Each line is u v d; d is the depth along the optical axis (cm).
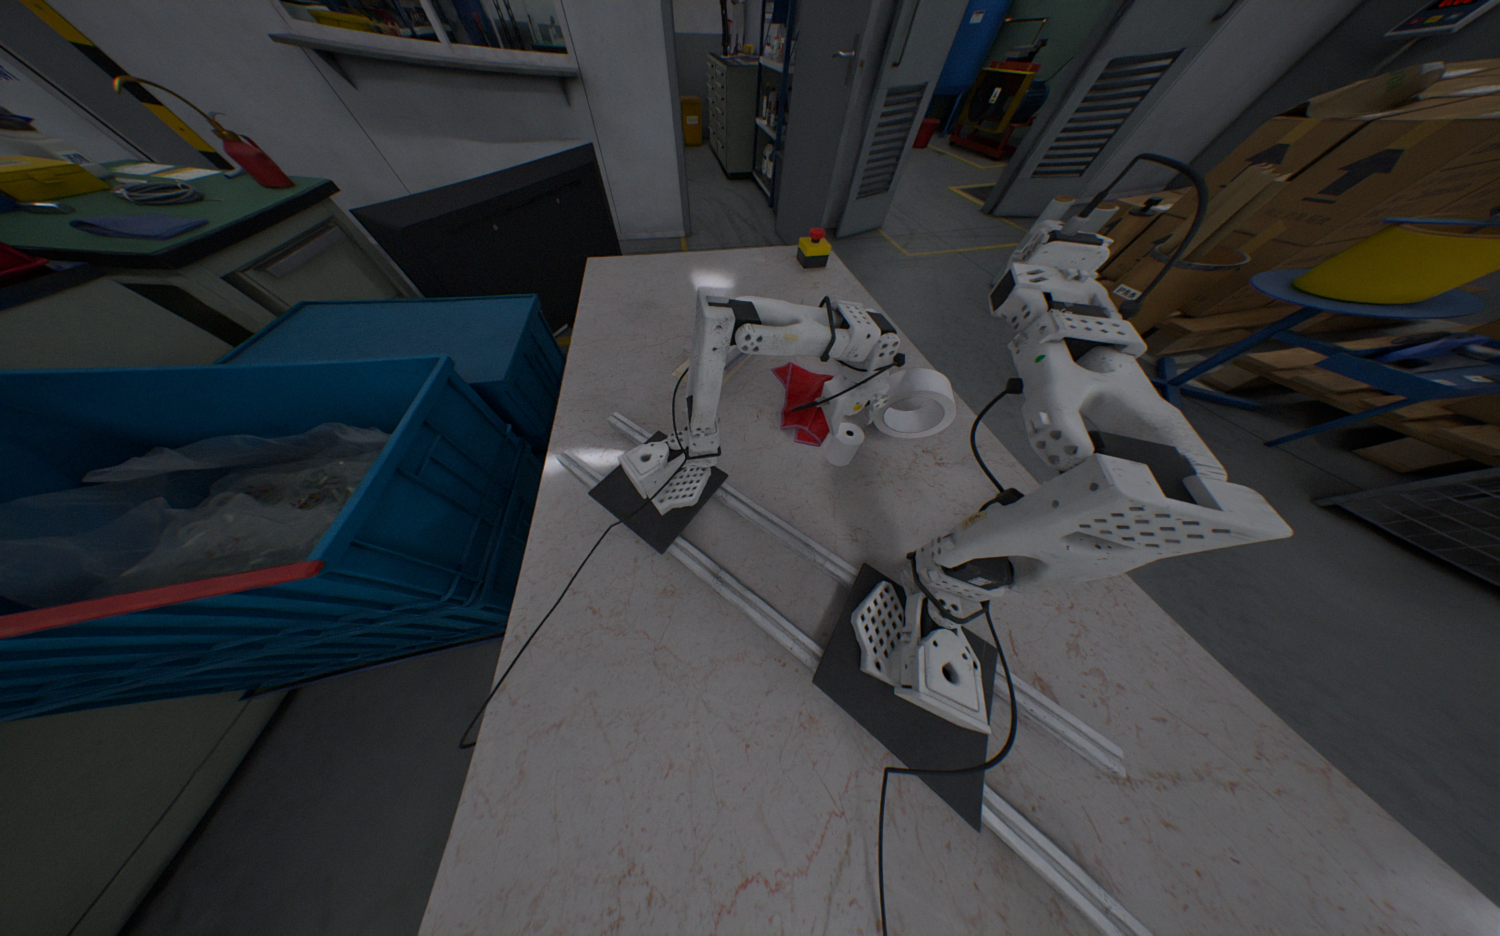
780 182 288.2
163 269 77.2
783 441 50.3
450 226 127.5
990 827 26.6
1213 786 29.3
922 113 239.9
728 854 25.8
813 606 36.0
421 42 192.6
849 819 26.9
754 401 55.7
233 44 191.1
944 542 24.1
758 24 383.9
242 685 75.3
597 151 232.1
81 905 67.7
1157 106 277.6
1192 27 231.3
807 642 32.2
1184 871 26.8
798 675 32.2
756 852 25.9
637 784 27.9
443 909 25.0
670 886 25.1
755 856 25.8
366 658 81.7
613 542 40.3
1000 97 418.0
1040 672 32.9
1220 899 26.3
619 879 25.3
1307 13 260.0
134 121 225.7
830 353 27.9
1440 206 150.0
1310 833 28.5
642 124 225.0
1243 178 138.4
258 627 52.5
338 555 41.6
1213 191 170.9
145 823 71.8
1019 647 34.1
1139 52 238.0
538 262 163.8
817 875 25.4
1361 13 263.8
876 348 28.6
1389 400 140.0
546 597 36.4
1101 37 239.1
